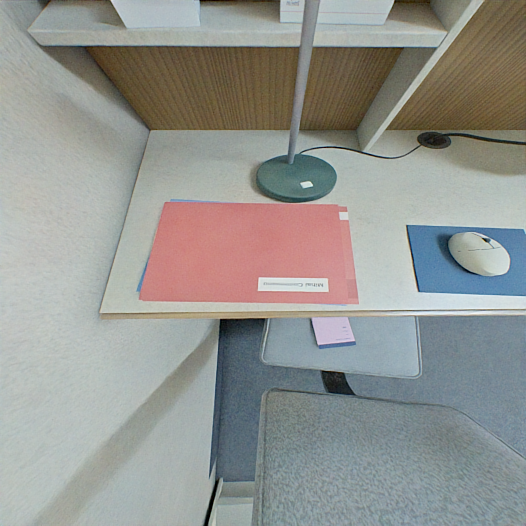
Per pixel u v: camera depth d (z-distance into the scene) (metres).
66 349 0.202
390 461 0.232
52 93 0.193
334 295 0.231
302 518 0.171
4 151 0.157
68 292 0.205
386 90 0.262
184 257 0.246
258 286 0.234
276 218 0.267
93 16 0.176
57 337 0.194
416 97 0.291
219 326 0.807
